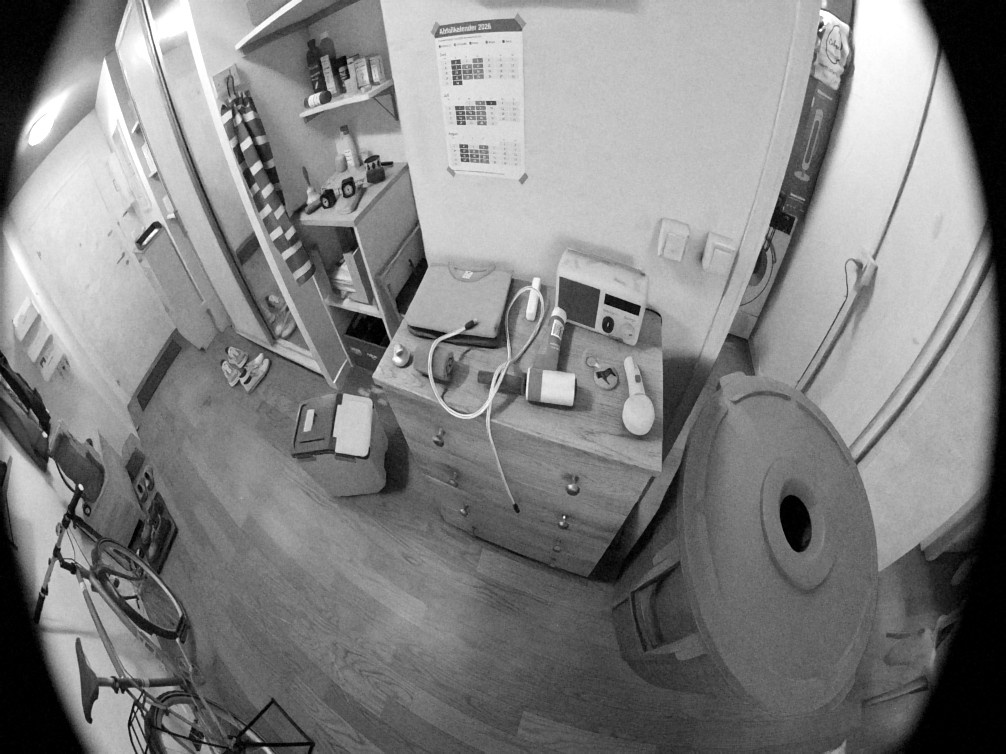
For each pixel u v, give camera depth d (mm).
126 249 1898
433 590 1289
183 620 857
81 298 1404
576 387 627
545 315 806
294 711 952
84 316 1464
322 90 1275
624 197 655
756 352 1725
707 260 615
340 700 1010
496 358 745
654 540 764
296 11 806
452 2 513
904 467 499
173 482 1597
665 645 545
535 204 753
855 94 634
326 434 1290
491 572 1320
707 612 449
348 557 1378
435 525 1455
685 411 947
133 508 1300
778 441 599
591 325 745
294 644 1128
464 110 661
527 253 849
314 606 1238
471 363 743
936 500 395
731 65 395
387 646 1154
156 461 1698
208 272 1881
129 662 623
